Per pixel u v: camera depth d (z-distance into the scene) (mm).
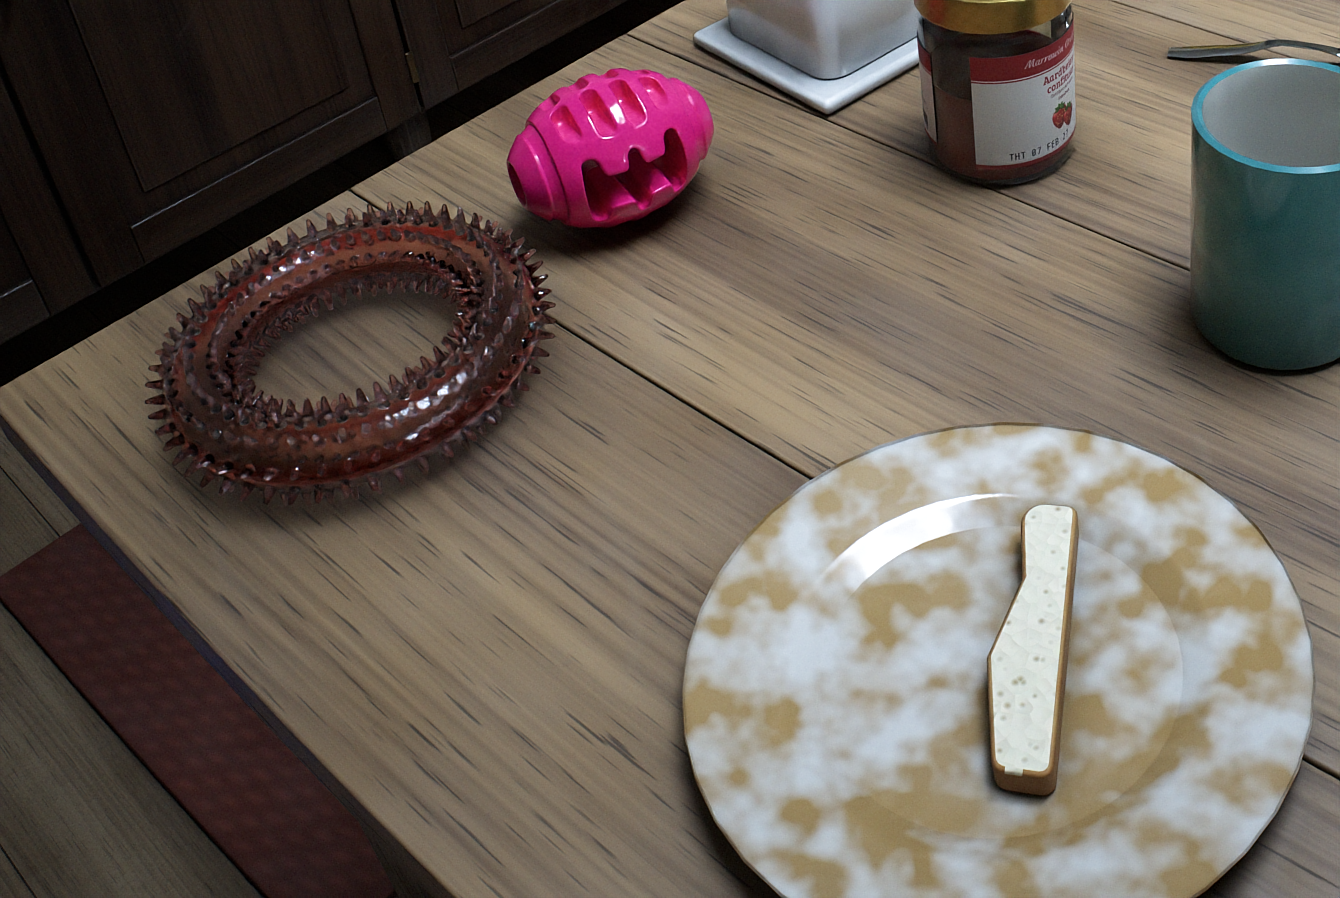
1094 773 412
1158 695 434
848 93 741
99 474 527
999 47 701
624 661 456
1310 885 386
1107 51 784
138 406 559
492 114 745
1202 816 391
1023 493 501
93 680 1262
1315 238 529
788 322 601
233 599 476
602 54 796
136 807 1160
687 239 651
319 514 510
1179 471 502
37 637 1303
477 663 455
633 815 409
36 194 1512
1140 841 386
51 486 547
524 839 402
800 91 743
